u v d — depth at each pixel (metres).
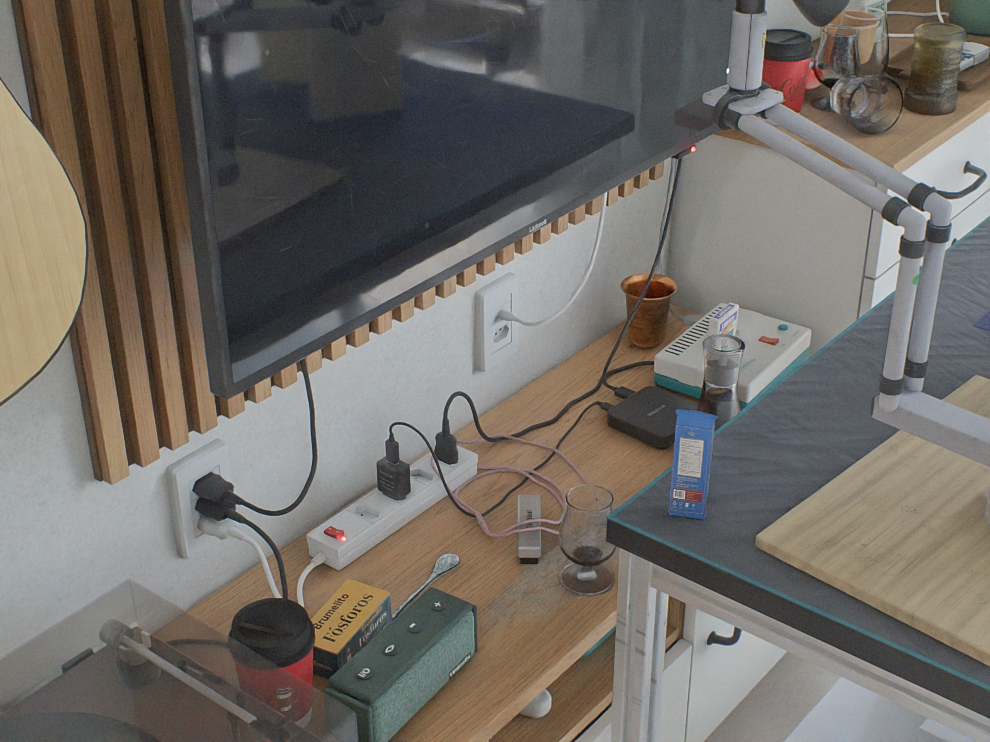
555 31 1.585
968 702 1.206
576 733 1.748
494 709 1.517
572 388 2.079
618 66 1.706
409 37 1.399
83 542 1.516
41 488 1.448
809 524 1.360
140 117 1.367
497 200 1.598
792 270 2.187
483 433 1.913
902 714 1.916
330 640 1.545
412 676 1.469
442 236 1.540
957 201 2.281
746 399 1.993
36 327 1.179
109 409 1.451
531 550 1.711
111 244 1.387
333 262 1.414
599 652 1.853
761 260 2.215
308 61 1.302
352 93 1.360
